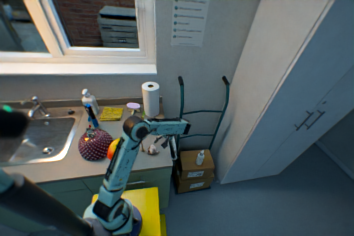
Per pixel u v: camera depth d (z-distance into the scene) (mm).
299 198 1707
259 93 951
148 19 956
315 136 1282
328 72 792
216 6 869
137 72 1040
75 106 1122
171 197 1586
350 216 1620
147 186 1028
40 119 1007
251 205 1602
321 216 1591
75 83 1020
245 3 887
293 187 1796
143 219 739
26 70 924
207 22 918
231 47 1056
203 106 1397
